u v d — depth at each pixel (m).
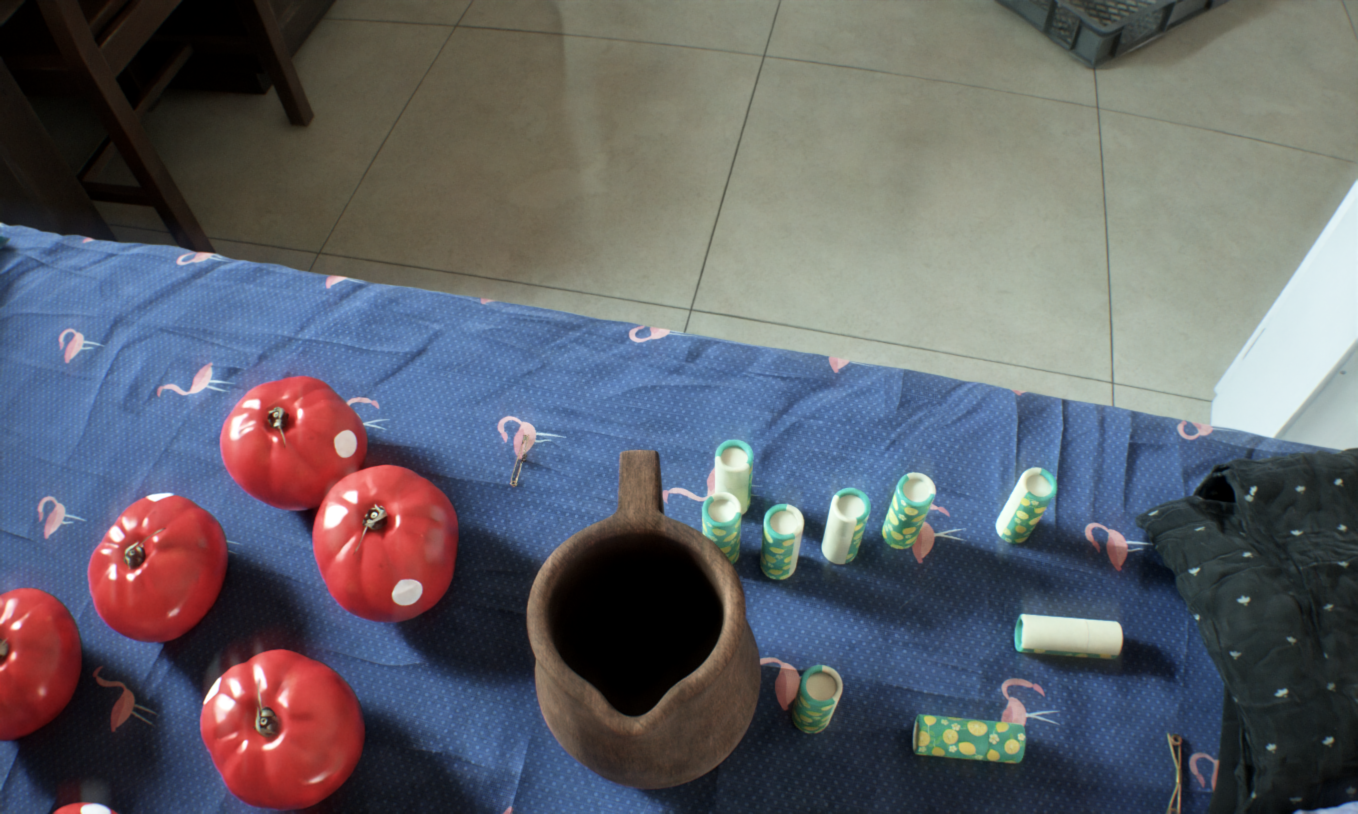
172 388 0.762
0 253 0.861
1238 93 1.613
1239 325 1.325
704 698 0.451
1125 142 1.541
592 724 0.463
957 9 1.753
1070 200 1.468
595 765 0.510
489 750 0.599
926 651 0.623
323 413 0.666
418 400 0.747
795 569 0.659
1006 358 1.307
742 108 1.606
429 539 0.616
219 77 1.680
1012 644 0.622
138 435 0.738
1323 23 1.743
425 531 0.616
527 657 0.632
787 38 1.711
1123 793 0.564
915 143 1.546
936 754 0.572
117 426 0.744
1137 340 1.316
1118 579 0.643
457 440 0.726
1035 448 0.701
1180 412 1.248
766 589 0.652
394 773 0.591
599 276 1.412
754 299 1.378
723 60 1.680
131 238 1.511
